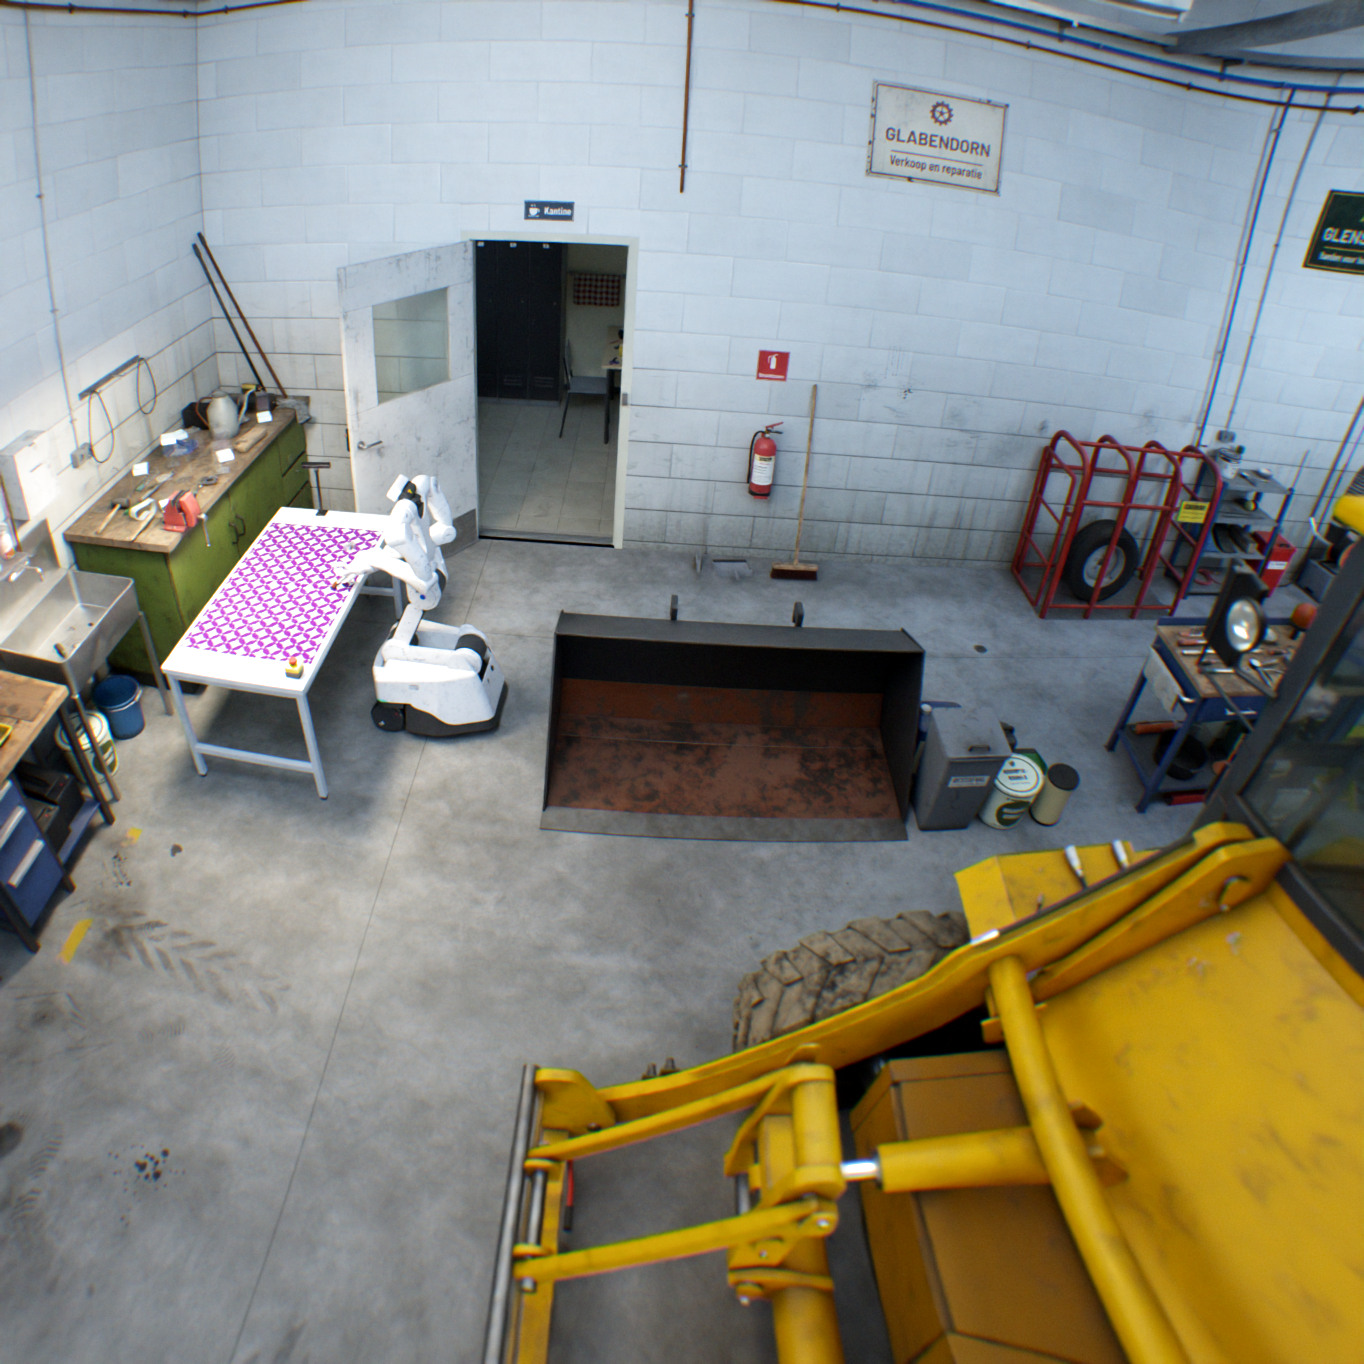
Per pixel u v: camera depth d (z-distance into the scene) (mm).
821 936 2219
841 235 4800
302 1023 2649
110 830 3367
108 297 4081
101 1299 1824
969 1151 1360
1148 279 4651
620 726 4265
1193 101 4071
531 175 4803
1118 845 2002
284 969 2864
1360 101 3937
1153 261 4590
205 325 5268
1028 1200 1381
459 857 3492
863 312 5001
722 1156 2237
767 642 3789
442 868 3429
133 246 4259
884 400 5245
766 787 3893
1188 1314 1194
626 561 5753
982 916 1937
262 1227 1961
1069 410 5135
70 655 3198
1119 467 5278
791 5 4205
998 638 4984
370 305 4531
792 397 5295
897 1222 1443
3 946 2686
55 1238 1919
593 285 8004
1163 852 1507
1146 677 3592
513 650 4850
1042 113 4287
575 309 8213
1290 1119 1238
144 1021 2524
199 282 5113
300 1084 2408
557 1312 1824
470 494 5692
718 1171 2187
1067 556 5269
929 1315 1279
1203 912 1517
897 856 3481
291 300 5262
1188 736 3670
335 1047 2573
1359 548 1327
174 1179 2049
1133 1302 1080
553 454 7239
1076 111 4241
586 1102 2055
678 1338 1784
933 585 5544
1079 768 3887
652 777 3957
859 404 5277
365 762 3983
